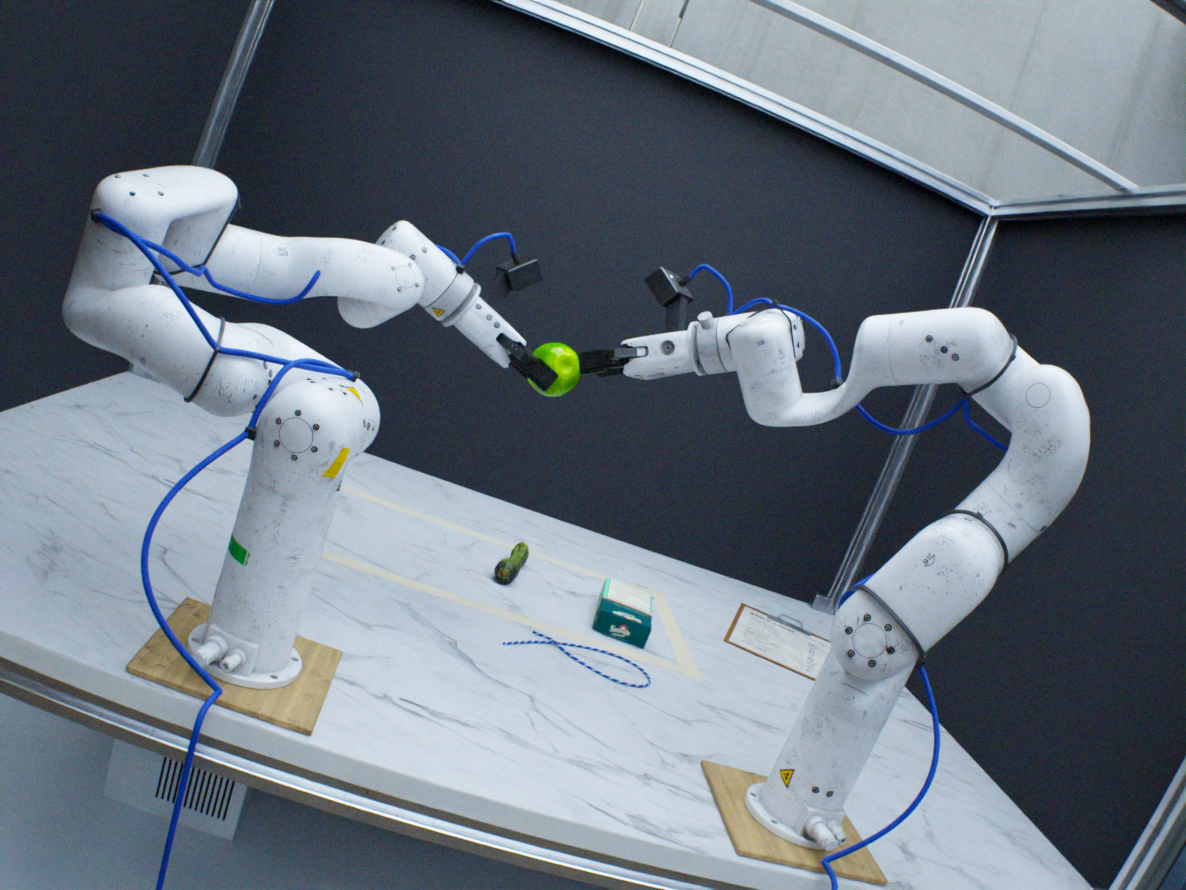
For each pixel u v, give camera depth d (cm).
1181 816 99.3
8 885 110.9
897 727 153.2
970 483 182.1
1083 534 143.1
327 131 187.4
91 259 88.0
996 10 200.7
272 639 90.3
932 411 207.5
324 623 112.3
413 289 113.2
